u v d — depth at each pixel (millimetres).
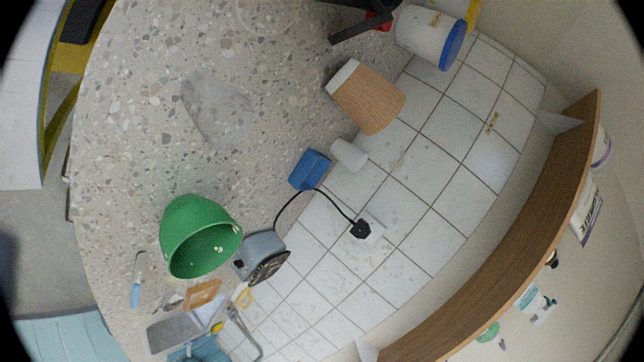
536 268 212
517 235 339
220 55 161
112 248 157
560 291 262
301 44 228
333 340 580
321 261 612
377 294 534
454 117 465
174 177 208
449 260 457
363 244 522
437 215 481
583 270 215
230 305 718
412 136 515
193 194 247
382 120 287
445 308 431
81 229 104
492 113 414
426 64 494
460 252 458
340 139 505
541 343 246
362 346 516
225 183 296
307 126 373
